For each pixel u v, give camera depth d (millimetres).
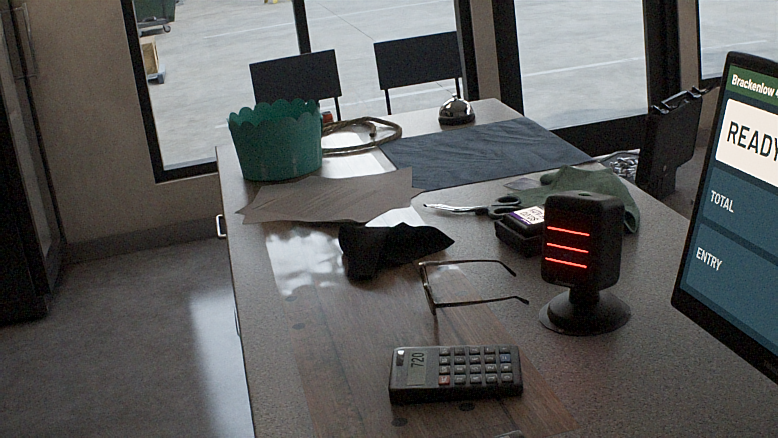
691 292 896
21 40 3923
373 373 1062
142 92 4159
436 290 1256
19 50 3828
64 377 3170
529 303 1184
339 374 1069
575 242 1069
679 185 4266
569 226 1072
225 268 3979
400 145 1959
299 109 1940
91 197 4211
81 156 4143
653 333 1065
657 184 4053
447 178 1709
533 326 1123
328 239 1488
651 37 4646
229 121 1874
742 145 833
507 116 2086
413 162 1831
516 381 981
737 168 838
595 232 1052
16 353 3396
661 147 3802
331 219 1570
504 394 974
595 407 935
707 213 880
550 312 1124
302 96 4198
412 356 1049
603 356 1032
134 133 4164
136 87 4132
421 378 1001
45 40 3948
